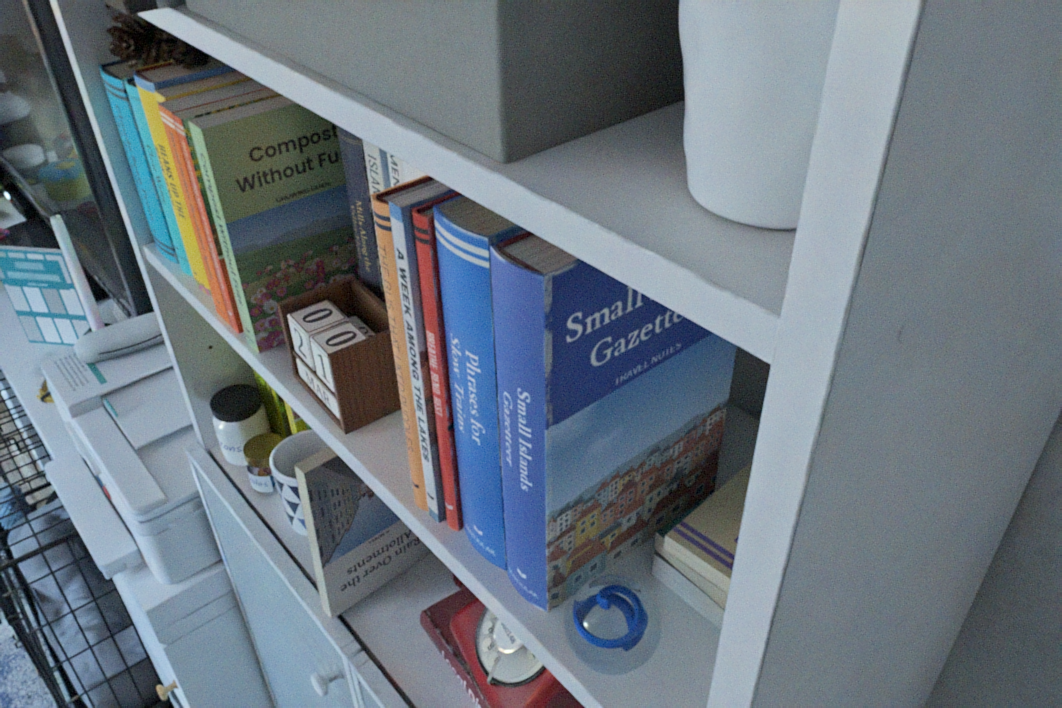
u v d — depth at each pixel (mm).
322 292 683
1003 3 209
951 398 334
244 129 640
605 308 417
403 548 893
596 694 476
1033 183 283
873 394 275
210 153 631
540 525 477
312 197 704
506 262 390
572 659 494
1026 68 236
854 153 211
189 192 705
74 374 1286
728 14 256
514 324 406
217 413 998
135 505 1097
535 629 511
